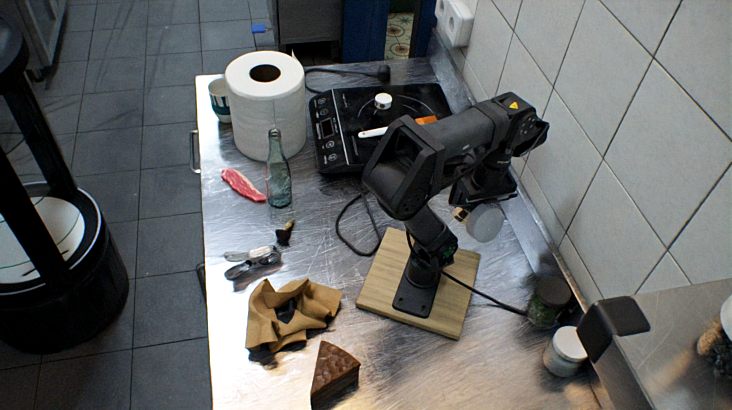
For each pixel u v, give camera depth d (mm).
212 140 1467
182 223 2382
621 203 945
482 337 1131
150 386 1915
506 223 1331
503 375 1080
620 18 888
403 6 3545
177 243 2313
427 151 820
